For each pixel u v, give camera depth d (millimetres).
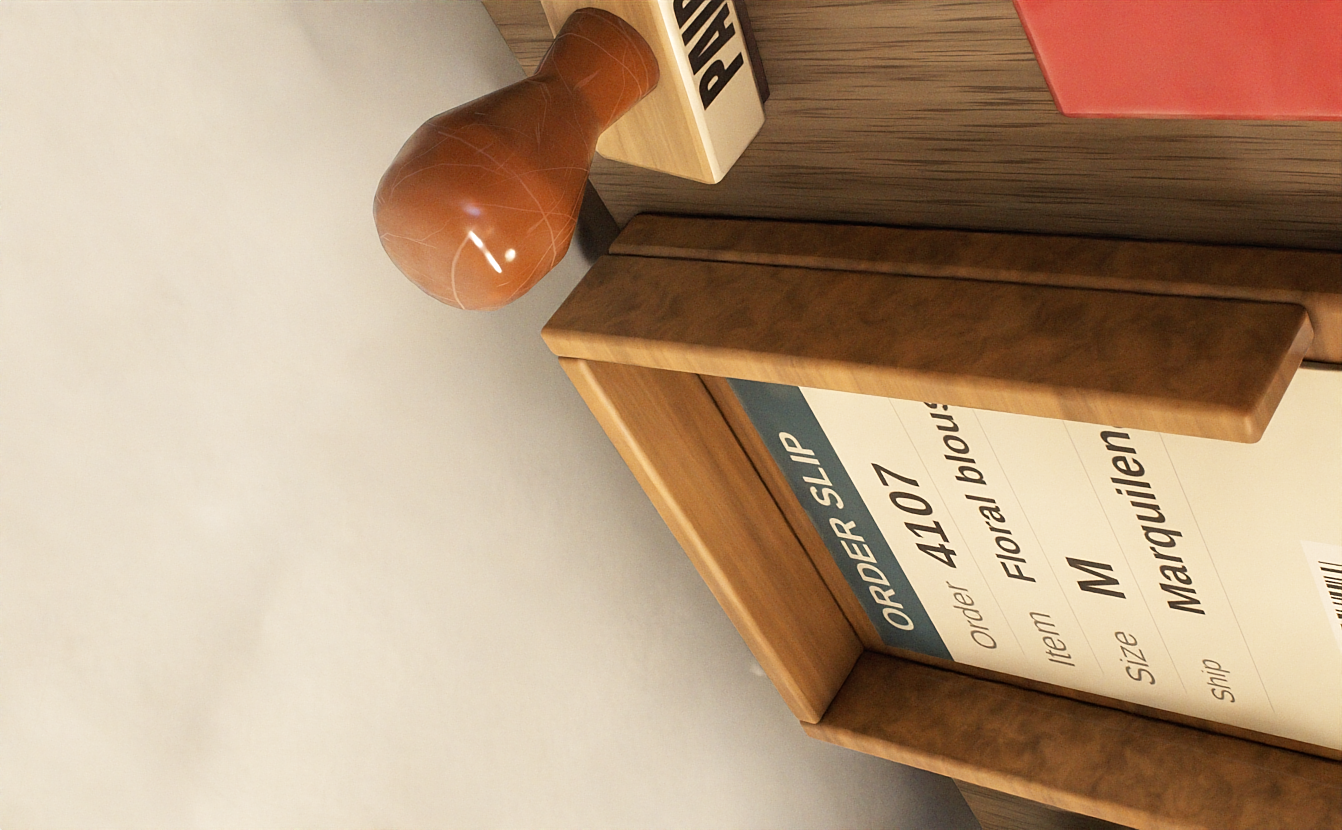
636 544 432
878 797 512
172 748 347
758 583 407
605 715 431
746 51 313
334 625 372
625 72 296
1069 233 311
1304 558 317
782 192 346
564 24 302
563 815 424
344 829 379
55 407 322
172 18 331
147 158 330
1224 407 267
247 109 344
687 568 446
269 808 365
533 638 412
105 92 323
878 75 308
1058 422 328
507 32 356
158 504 340
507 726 409
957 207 322
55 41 315
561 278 406
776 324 328
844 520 396
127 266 330
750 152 342
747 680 466
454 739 398
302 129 353
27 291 316
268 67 346
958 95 301
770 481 404
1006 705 408
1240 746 374
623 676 434
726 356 330
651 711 442
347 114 361
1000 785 398
